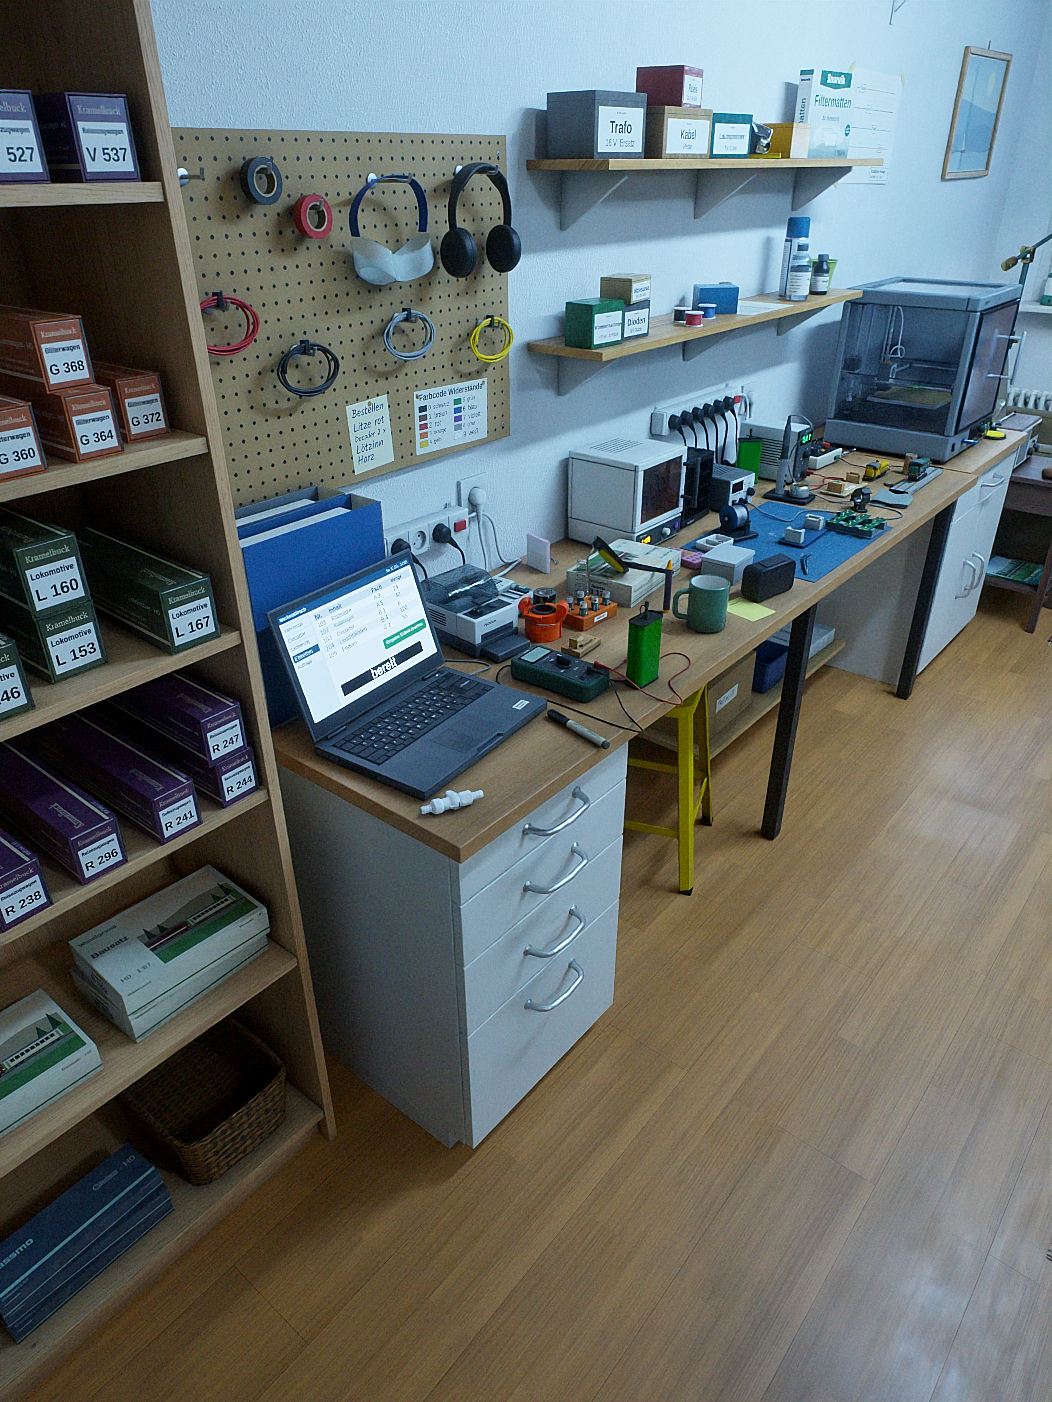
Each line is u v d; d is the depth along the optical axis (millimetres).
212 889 1510
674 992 2066
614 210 2119
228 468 1538
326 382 1591
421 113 1634
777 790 2446
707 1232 1603
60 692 1085
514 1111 1809
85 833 1150
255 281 1470
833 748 2920
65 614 1085
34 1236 1419
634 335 2061
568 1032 1842
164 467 1188
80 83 993
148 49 917
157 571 1179
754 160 2130
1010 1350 1442
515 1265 1556
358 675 1555
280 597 1491
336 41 1469
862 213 3103
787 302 2581
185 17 1287
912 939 2203
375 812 1402
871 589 3185
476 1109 1641
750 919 2264
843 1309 1494
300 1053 1673
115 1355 1442
